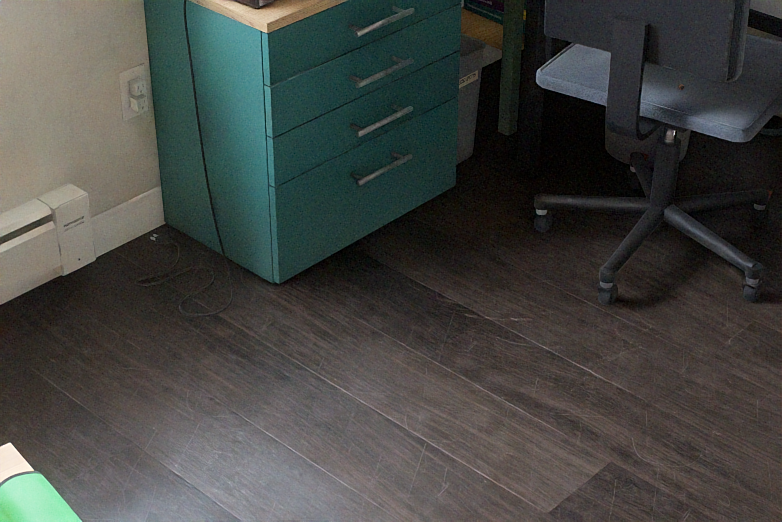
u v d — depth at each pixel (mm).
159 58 3032
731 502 2519
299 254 3075
